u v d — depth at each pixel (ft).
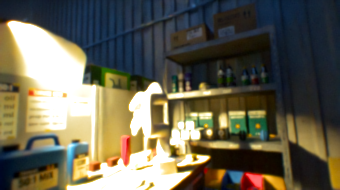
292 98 5.184
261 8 5.852
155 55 8.004
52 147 2.365
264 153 5.426
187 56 6.058
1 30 2.716
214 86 5.386
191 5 7.256
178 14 7.400
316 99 4.820
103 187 2.526
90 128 3.877
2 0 20.188
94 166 3.361
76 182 2.774
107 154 4.213
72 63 3.714
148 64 8.171
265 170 5.386
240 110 5.839
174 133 5.398
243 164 5.718
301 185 4.846
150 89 3.601
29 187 2.045
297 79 5.170
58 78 3.484
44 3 14.543
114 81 5.112
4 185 1.878
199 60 6.569
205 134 4.912
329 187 4.529
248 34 4.347
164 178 2.907
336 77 4.687
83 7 11.447
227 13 4.896
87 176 2.947
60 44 3.484
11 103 2.718
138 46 8.602
